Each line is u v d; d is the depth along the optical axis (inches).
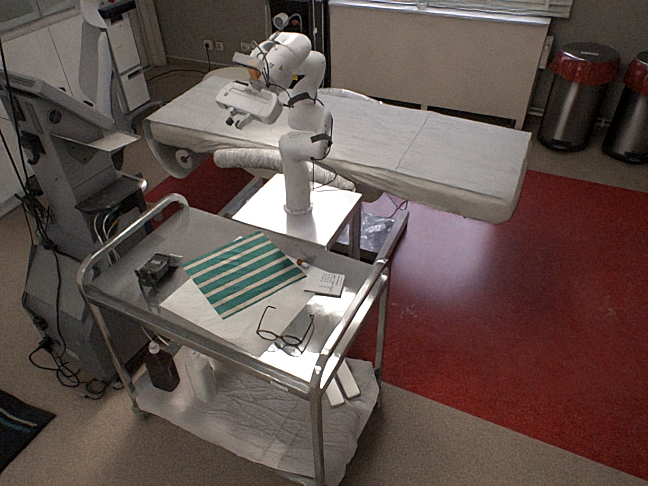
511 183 78.82
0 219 120.70
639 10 125.46
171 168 106.20
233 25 176.01
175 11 182.53
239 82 55.48
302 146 68.93
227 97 54.21
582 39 134.37
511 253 106.75
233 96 54.01
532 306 95.05
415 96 155.35
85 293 59.75
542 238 110.29
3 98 62.46
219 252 64.79
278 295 58.50
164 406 70.73
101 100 97.62
